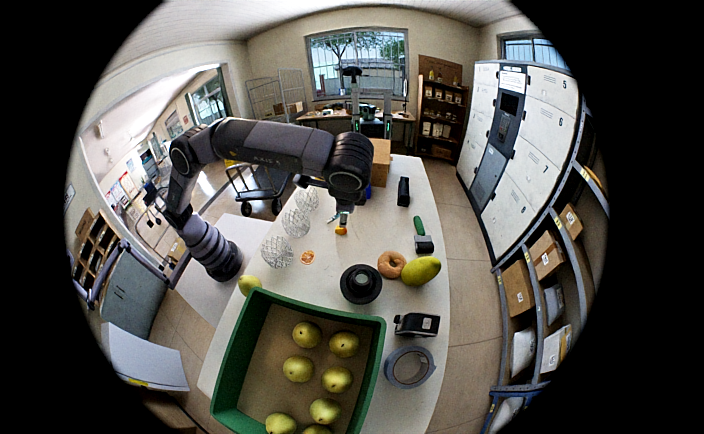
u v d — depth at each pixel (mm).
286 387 207
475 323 736
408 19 997
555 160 267
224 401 110
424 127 2150
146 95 972
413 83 1878
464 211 1590
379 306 360
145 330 488
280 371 239
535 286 387
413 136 2575
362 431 105
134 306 478
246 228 761
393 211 596
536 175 497
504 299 682
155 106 1892
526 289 484
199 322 888
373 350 246
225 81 1838
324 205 654
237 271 577
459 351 625
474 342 626
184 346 651
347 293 360
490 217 1159
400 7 830
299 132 171
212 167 3493
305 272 452
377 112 2072
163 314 818
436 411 299
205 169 3530
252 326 293
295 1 731
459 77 1441
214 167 3450
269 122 171
